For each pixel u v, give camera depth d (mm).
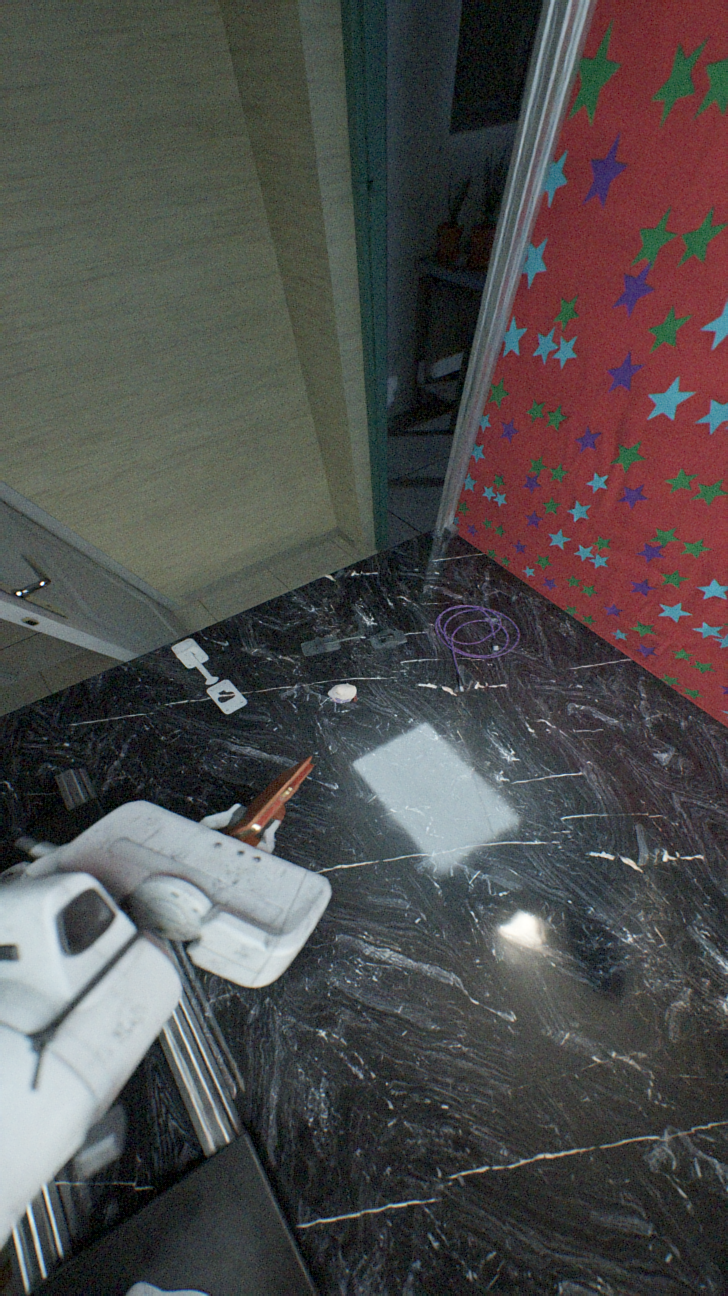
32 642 1731
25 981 150
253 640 714
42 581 613
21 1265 350
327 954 477
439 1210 374
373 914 495
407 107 1335
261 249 854
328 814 558
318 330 953
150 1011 161
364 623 723
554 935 477
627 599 580
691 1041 426
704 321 312
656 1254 356
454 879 511
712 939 470
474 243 1590
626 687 639
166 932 228
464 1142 395
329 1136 401
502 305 412
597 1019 438
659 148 271
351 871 521
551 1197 375
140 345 884
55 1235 368
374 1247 364
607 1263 355
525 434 520
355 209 722
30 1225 361
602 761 580
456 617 722
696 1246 358
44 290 734
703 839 524
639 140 275
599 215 318
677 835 527
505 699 636
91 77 578
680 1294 345
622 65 259
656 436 397
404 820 550
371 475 1414
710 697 584
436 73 1303
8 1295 850
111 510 1196
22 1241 359
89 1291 338
